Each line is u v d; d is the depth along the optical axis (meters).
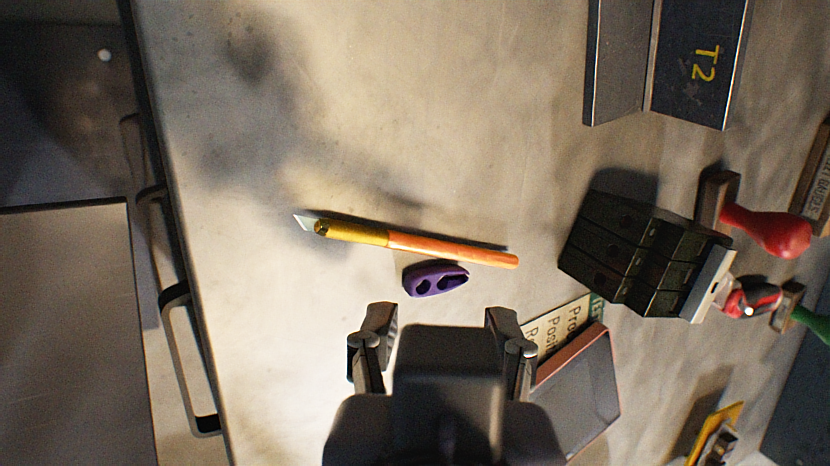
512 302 0.339
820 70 0.429
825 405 0.653
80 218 0.372
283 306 0.253
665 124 0.350
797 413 0.686
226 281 0.234
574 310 0.375
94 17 0.913
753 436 0.713
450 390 0.104
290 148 0.226
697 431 0.585
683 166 0.379
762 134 0.420
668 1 0.286
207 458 1.392
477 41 0.252
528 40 0.267
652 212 0.321
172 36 0.187
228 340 0.245
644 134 0.343
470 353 0.112
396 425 0.107
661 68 0.303
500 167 0.290
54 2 0.877
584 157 0.322
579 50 0.287
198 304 0.232
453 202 0.283
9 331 0.375
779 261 0.532
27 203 0.955
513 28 0.260
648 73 0.309
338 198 0.246
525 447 0.114
